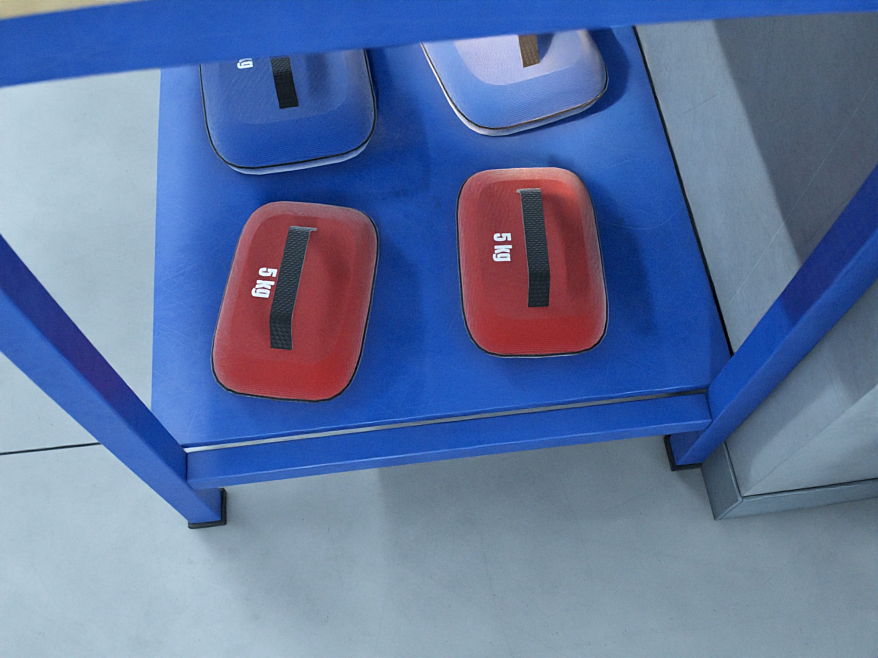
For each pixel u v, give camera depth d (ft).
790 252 2.732
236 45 1.245
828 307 2.364
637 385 3.204
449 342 3.275
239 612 3.468
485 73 3.592
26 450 3.763
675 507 3.670
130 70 1.261
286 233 3.289
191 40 1.225
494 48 3.652
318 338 3.096
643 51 3.942
